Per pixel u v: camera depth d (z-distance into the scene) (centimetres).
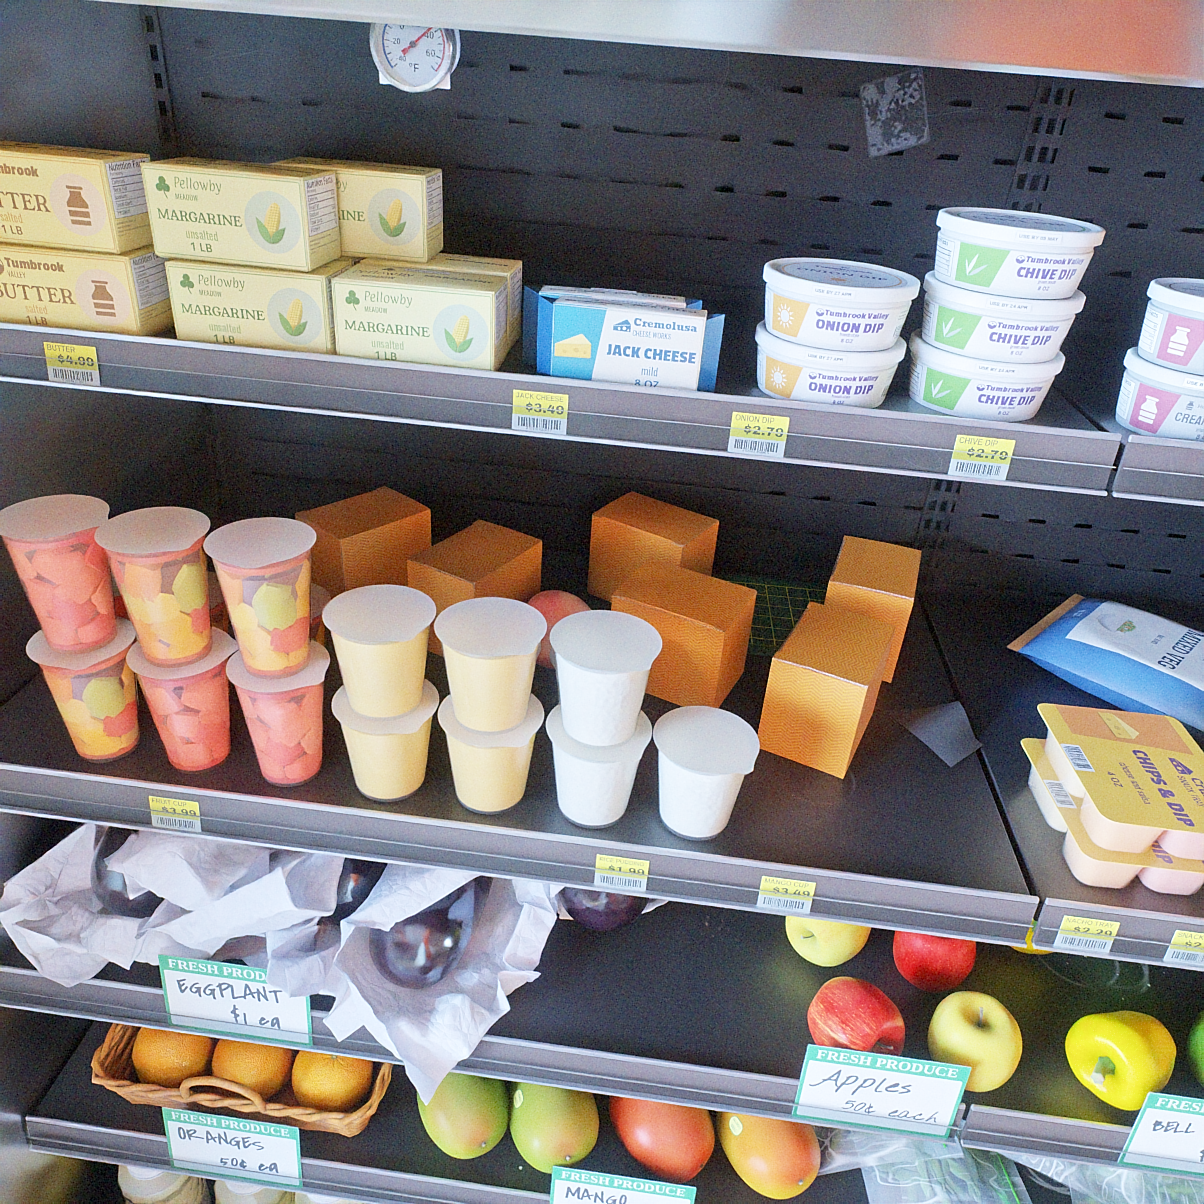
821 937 91.0
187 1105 95.9
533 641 69.3
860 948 92.5
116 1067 96.8
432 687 77.7
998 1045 80.9
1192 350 66.1
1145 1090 80.1
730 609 88.0
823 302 66.3
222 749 79.3
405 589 74.7
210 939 80.8
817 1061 81.1
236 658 74.9
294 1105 98.5
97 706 75.9
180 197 67.4
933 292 69.5
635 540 102.2
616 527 103.0
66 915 85.2
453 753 74.7
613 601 89.8
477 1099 93.1
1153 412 69.1
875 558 99.3
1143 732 79.8
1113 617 101.3
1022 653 99.3
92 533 70.1
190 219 68.1
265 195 66.5
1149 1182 94.7
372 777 75.8
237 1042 95.9
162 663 73.7
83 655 73.9
